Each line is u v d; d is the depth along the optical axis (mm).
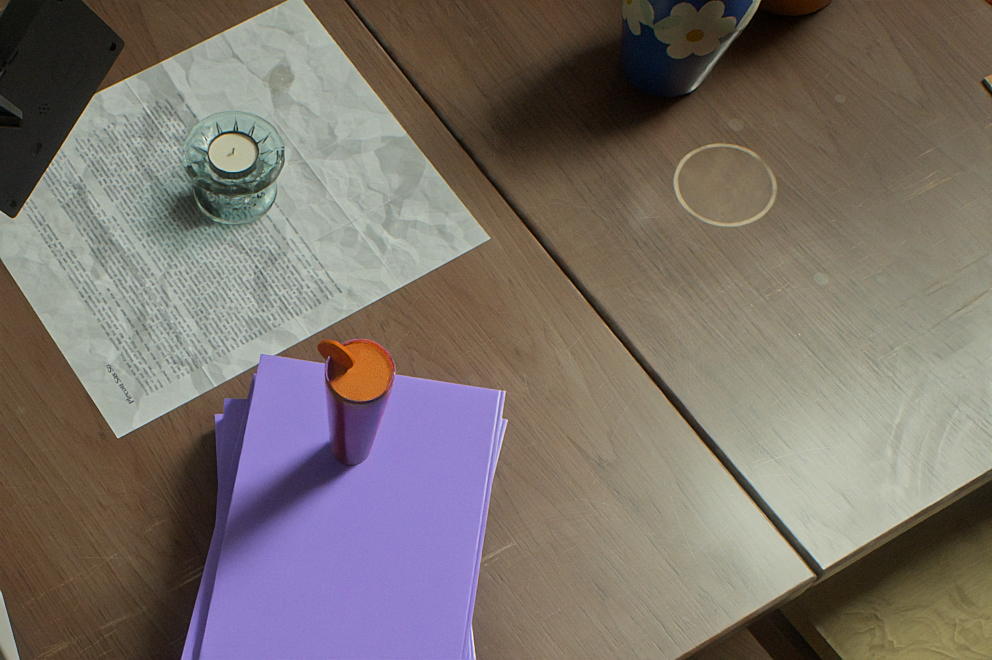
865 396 1015
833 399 1014
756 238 1066
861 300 1045
